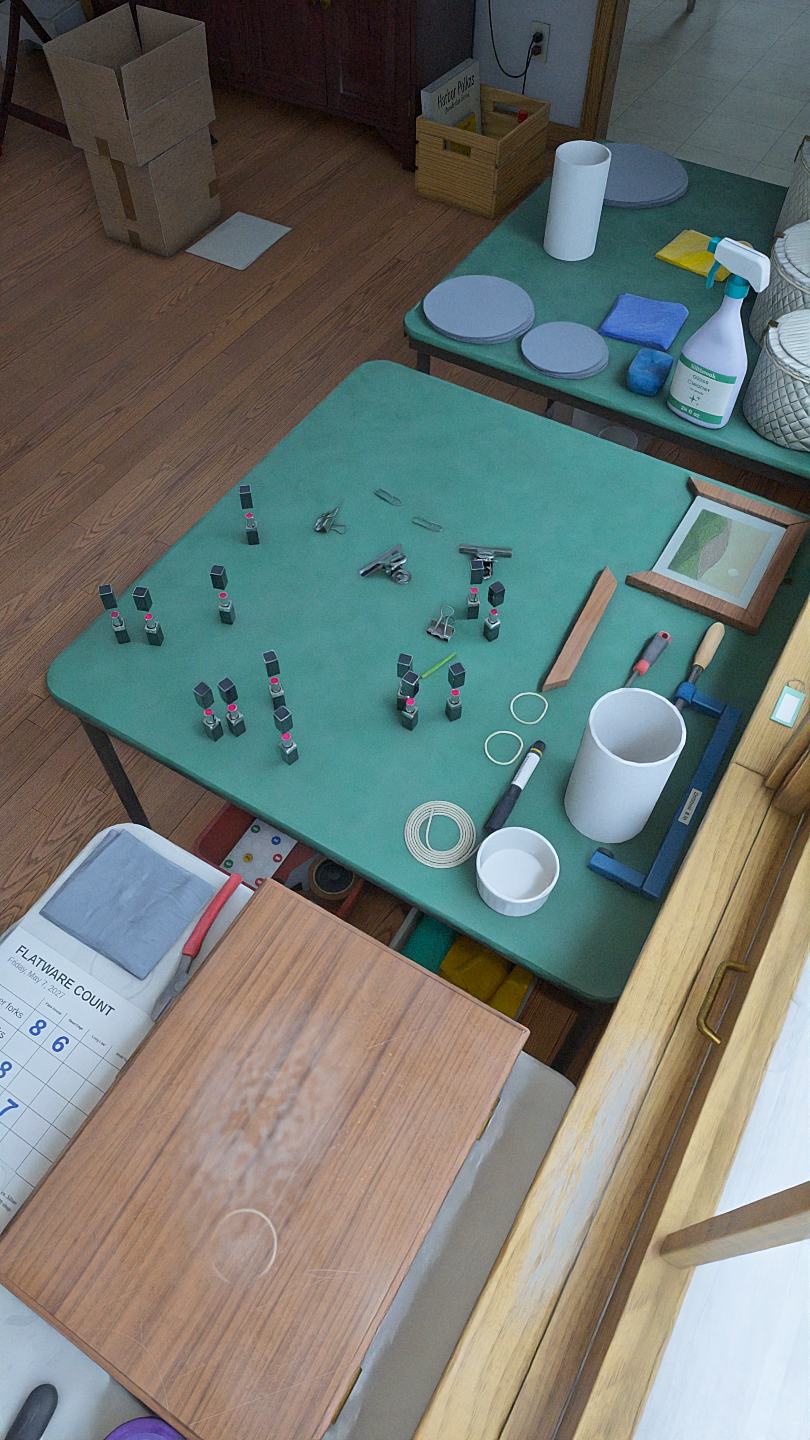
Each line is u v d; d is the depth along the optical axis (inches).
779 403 55.02
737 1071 26.90
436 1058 31.03
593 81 127.95
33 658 82.90
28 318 112.84
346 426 57.97
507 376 62.58
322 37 126.31
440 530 52.65
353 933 33.52
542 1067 34.86
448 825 42.00
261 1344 26.51
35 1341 29.96
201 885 38.28
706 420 57.37
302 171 133.87
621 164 76.27
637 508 53.81
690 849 33.96
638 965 31.40
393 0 118.21
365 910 69.33
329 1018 31.78
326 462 56.05
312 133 140.61
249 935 33.47
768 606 48.71
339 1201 28.59
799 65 154.87
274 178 132.69
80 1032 35.54
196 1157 29.29
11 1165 32.90
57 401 103.71
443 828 41.91
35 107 145.44
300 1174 29.02
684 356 55.70
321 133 140.62
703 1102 26.54
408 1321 30.29
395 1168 29.12
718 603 48.81
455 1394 24.69
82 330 111.44
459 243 122.81
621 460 56.20
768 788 35.32
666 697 46.10
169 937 37.32
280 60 132.03
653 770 36.23
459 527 52.90
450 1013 31.89
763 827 34.37
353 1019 31.76
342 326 112.01
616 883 40.40
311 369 107.14
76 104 108.08
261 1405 25.71
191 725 45.09
